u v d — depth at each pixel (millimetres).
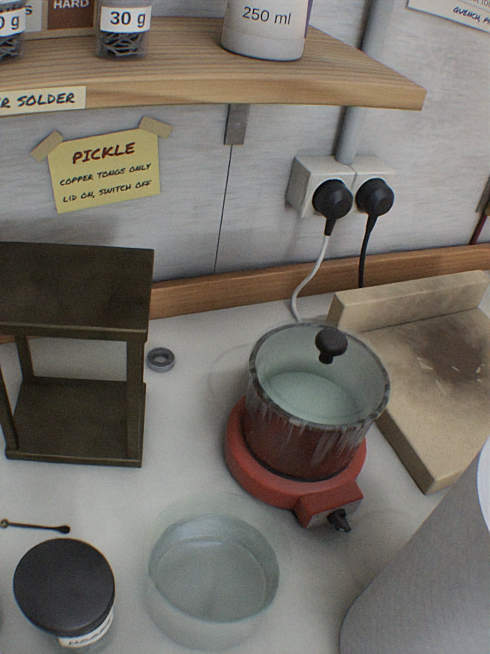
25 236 528
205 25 407
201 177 559
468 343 637
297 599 418
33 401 515
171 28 386
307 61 356
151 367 580
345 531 449
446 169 675
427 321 657
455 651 258
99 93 282
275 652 383
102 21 288
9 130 448
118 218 556
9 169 474
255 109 525
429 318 662
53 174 491
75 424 503
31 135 460
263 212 620
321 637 395
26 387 526
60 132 469
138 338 378
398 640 301
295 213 638
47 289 393
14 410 505
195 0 426
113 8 280
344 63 369
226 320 655
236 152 553
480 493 239
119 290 402
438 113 606
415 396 561
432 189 692
